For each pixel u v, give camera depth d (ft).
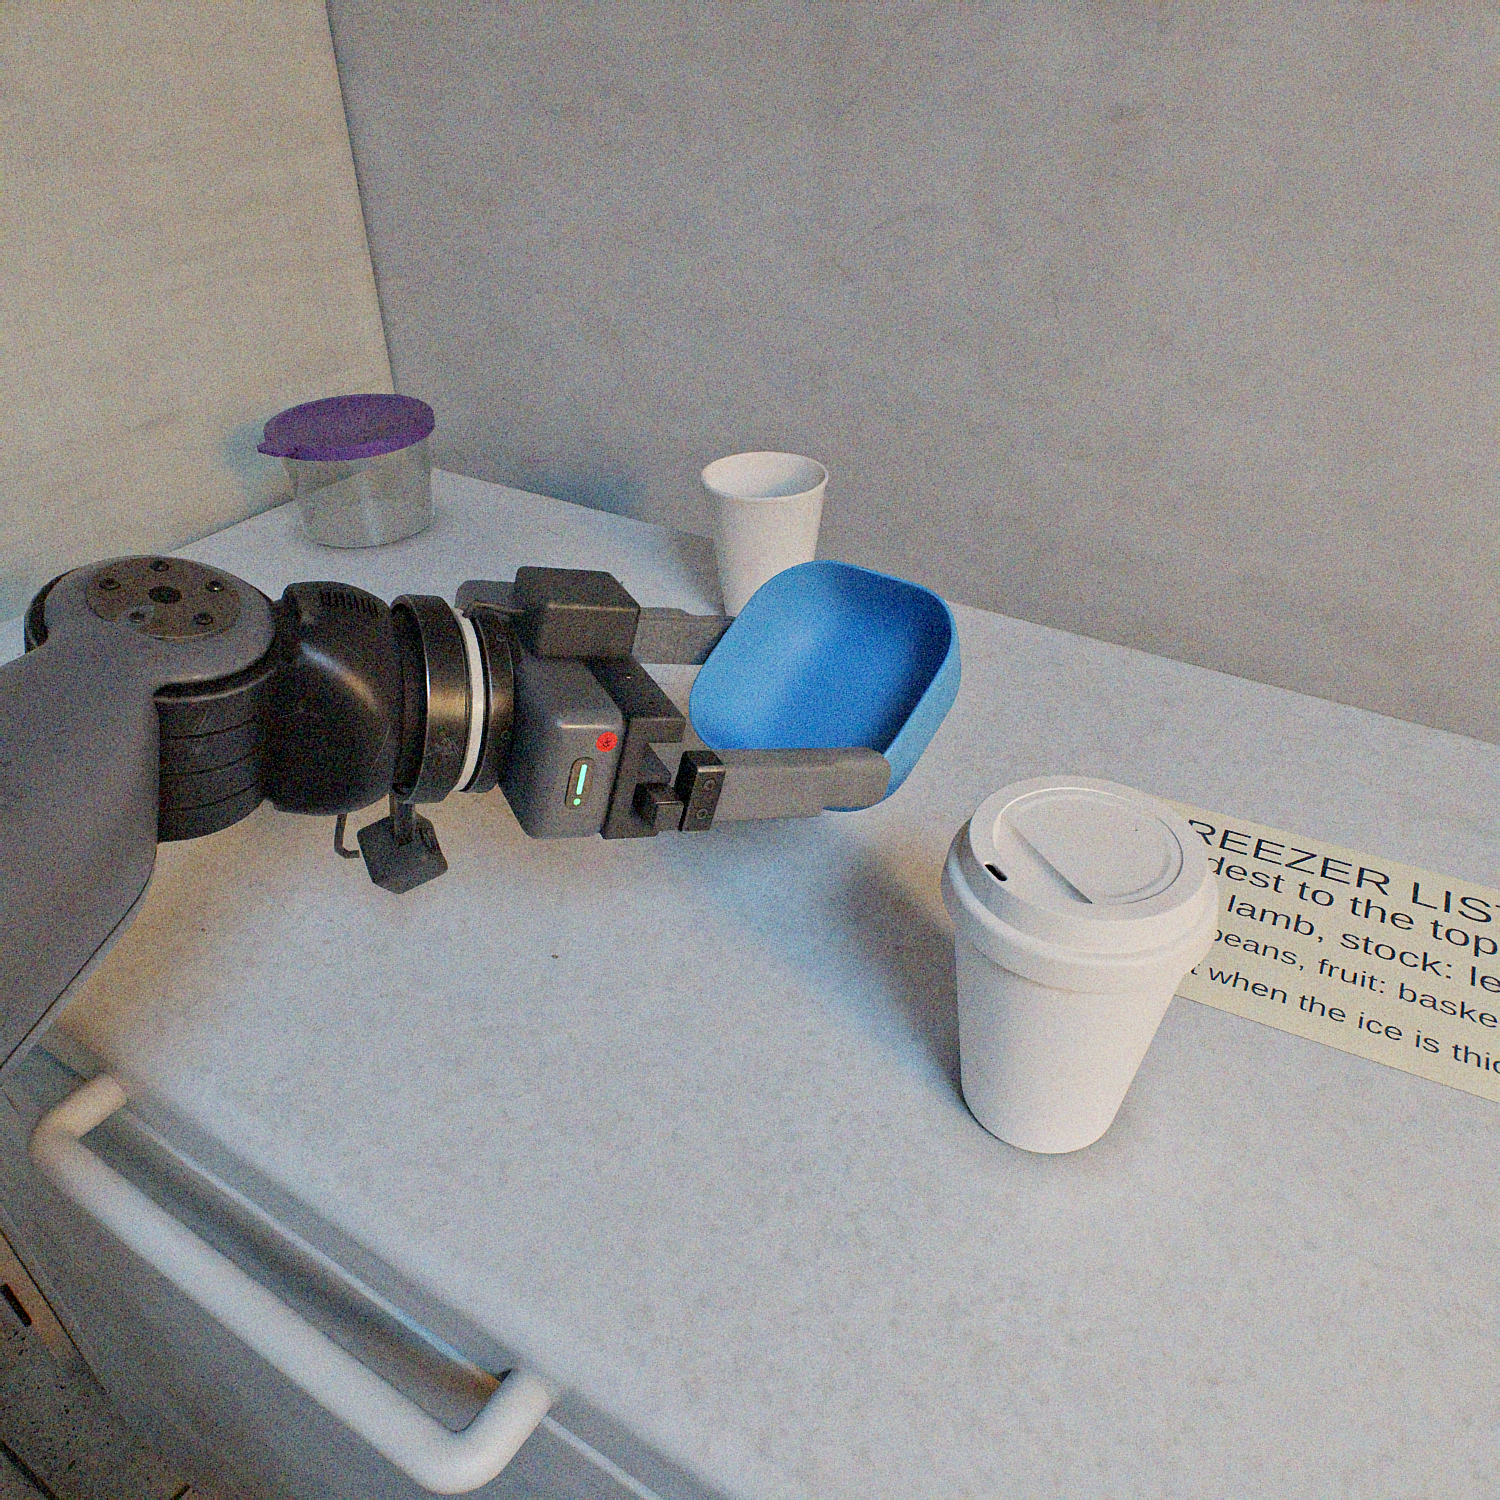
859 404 2.854
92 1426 3.856
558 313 3.223
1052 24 2.221
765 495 2.535
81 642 1.012
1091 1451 1.143
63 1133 1.565
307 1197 1.428
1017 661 2.412
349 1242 1.403
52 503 2.906
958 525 2.864
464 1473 1.210
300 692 1.135
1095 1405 1.180
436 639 1.202
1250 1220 1.349
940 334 2.652
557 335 3.263
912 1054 1.562
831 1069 1.543
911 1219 1.358
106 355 2.908
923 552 2.957
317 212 3.287
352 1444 2.009
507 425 3.539
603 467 3.413
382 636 1.173
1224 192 2.203
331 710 1.143
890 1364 1.218
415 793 1.237
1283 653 2.575
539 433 3.484
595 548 2.898
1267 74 2.073
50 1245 2.763
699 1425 1.175
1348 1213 1.354
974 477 2.778
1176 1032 1.585
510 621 1.336
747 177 2.724
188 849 1.943
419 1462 1.215
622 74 2.765
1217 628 2.631
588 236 3.045
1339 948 1.710
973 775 2.084
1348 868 1.858
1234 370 2.347
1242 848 1.903
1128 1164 1.415
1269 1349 1.223
